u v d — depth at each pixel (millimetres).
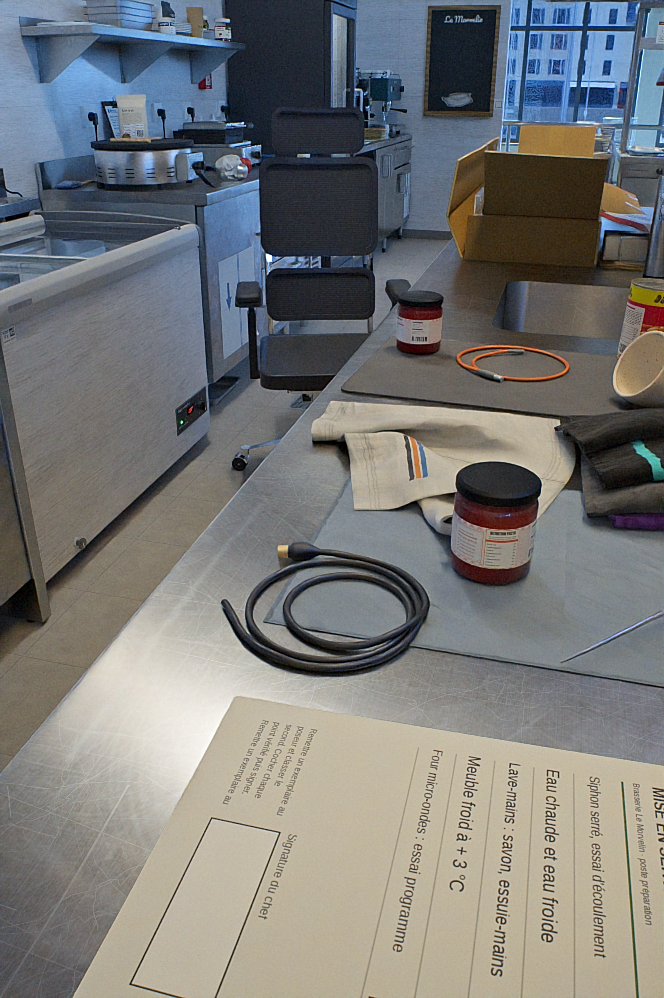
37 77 3039
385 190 6299
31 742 480
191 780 453
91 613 2148
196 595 622
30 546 1993
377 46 6861
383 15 6743
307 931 370
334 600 615
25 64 2961
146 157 3022
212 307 3194
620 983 346
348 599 616
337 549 683
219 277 3221
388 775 457
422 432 884
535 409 974
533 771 460
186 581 639
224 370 3395
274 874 398
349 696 519
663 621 591
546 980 348
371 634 577
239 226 3356
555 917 376
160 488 2816
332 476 811
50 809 435
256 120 4728
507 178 1676
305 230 2814
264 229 2763
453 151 7075
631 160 4899
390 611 602
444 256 1868
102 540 2493
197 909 379
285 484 795
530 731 491
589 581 639
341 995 342
